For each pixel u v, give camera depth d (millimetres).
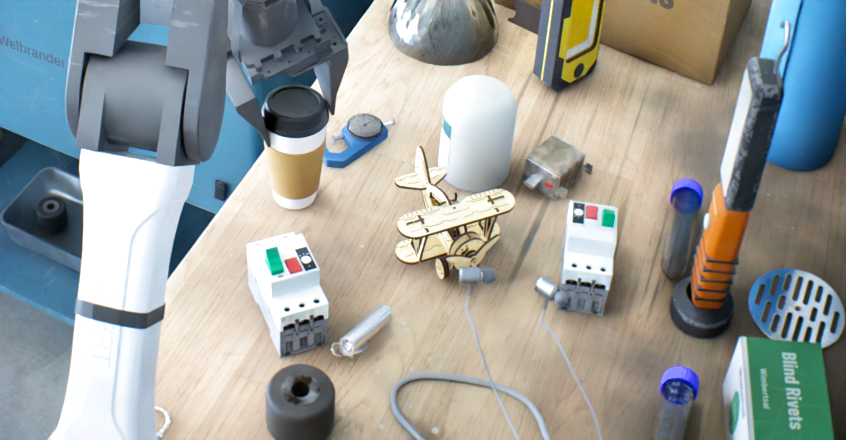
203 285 1052
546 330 1011
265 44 1036
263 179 1174
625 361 978
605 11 1355
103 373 692
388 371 973
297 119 1074
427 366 978
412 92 1296
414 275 1068
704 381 955
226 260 1079
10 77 1673
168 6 746
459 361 983
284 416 885
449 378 963
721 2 1259
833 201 1143
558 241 1105
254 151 1515
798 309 1020
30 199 2123
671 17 1305
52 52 1605
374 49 1361
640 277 1063
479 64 1341
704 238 982
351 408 940
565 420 927
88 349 696
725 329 1001
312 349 993
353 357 986
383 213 1136
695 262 1006
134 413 693
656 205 1146
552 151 1169
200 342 995
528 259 1085
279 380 912
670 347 990
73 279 1996
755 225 1118
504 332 1010
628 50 1358
